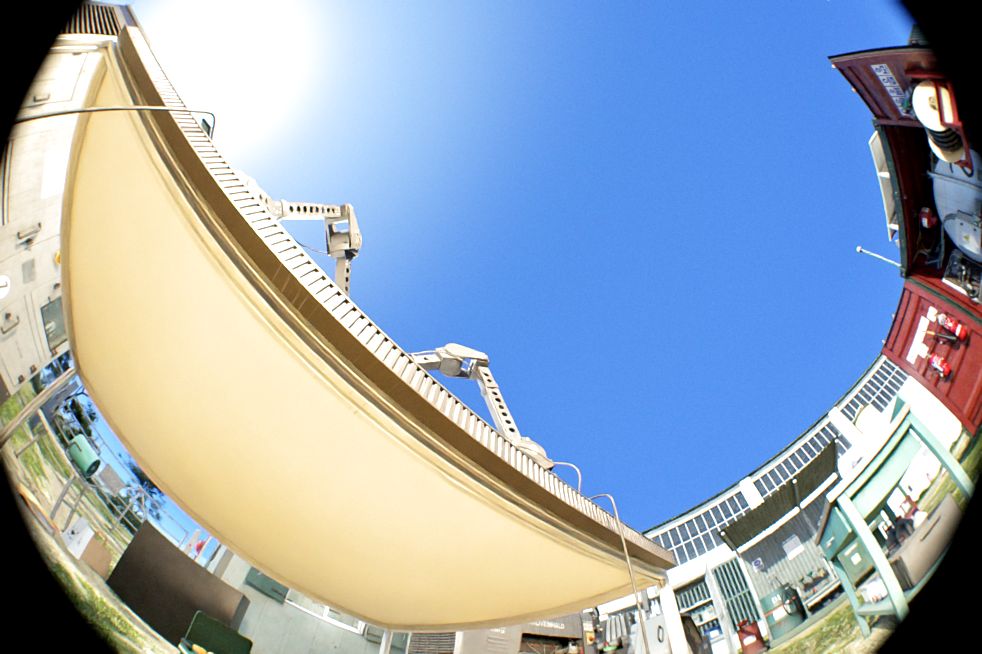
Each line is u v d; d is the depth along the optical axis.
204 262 0.290
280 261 0.274
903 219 1.378
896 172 1.194
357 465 0.400
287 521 0.516
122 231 0.270
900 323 1.728
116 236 0.273
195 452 0.462
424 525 0.455
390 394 0.327
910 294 1.550
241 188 0.274
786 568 2.402
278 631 1.430
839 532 0.447
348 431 0.373
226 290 0.303
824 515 0.561
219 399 0.378
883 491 0.324
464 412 0.374
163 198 0.255
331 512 0.468
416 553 0.507
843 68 0.938
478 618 0.726
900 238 1.558
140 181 0.241
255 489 0.476
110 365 0.404
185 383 0.376
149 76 0.166
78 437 0.632
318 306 0.291
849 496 0.438
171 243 0.280
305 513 0.485
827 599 1.267
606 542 0.471
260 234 0.266
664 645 1.113
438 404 0.346
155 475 0.599
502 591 0.586
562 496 0.403
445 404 0.353
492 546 0.476
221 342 0.334
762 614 2.060
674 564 0.523
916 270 1.454
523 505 0.398
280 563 0.687
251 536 0.617
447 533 0.462
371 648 1.922
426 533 0.467
